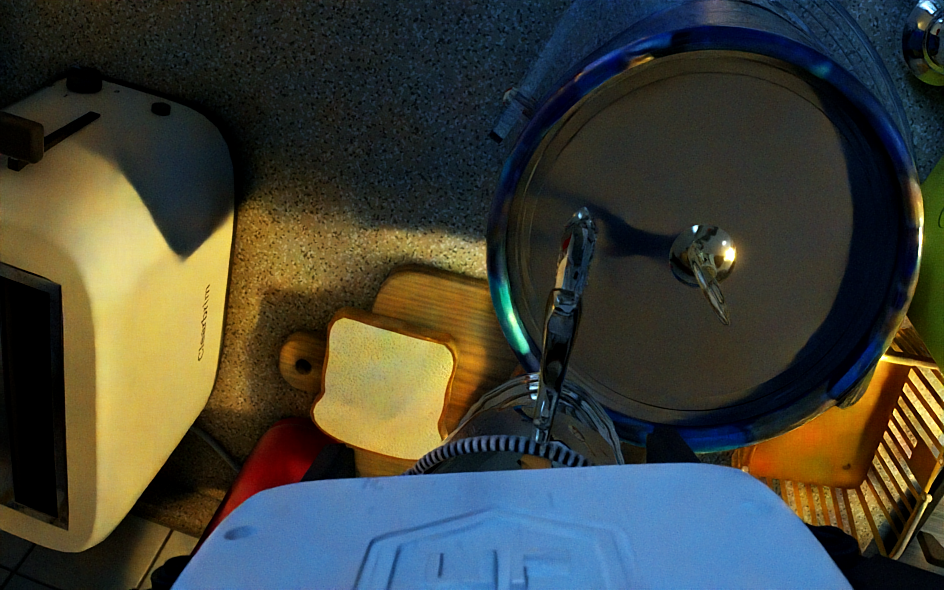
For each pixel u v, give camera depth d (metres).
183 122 0.526
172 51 0.545
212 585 0.108
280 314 0.631
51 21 0.546
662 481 0.135
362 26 0.521
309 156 0.567
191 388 0.591
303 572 0.109
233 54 0.541
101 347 0.433
